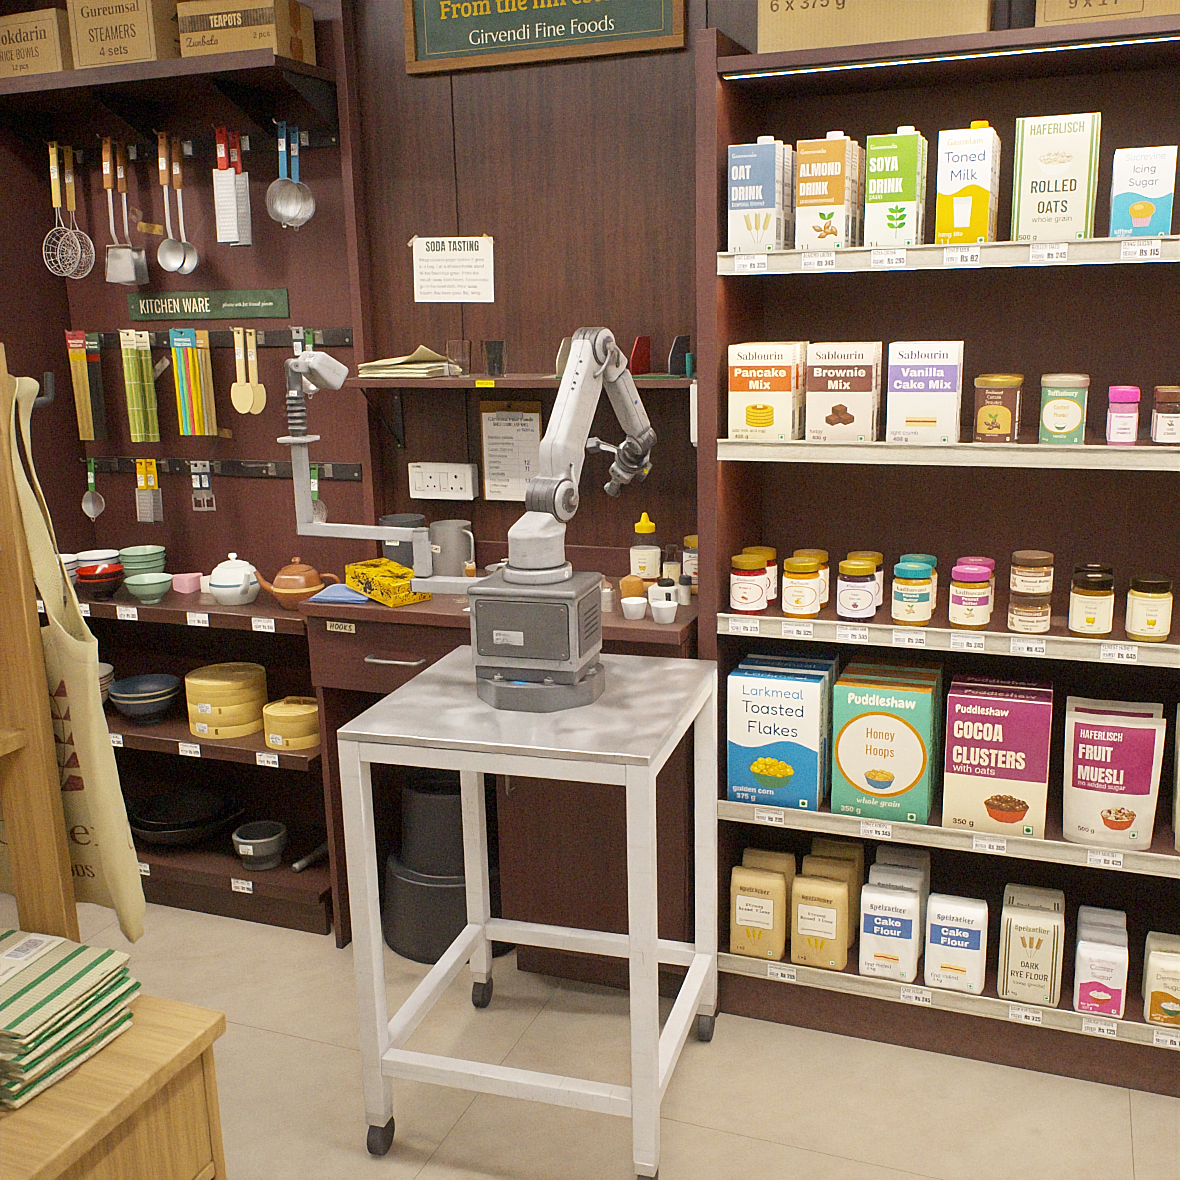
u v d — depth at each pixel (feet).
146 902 10.832
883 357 8.681
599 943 8.652
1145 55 7.253
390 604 8.950
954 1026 8.325
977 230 7.162
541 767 6.600
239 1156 7.560
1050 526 8.530
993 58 7.229
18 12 10.386
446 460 10.144
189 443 10.946
